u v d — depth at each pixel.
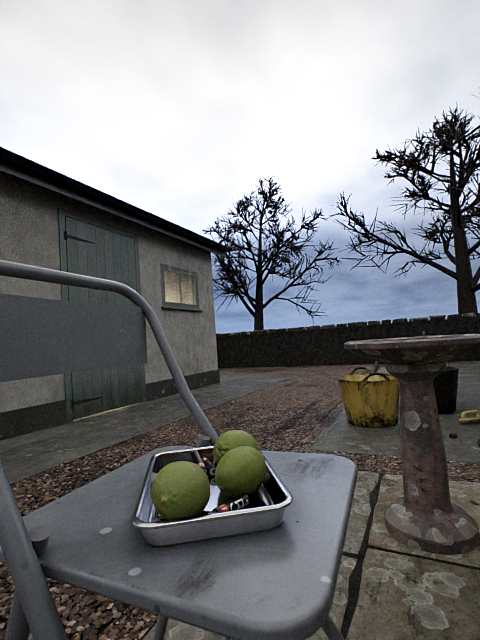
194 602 0.263
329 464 0.527
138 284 4.244
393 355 1.018
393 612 0.798
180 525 0.340
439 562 0.957
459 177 16.162
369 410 2.363
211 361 5.615
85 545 0.351
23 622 0.340
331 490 0.438
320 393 3.920
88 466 1.951
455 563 0.954
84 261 3.566
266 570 0.294
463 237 17.340
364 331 7.332
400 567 0.948
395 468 1.644
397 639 0.726
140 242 4.360
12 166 2.804
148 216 4.107
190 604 0.263
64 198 3.435
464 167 15.901
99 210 3.817
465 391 3.475
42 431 2.952
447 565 0.943
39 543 0.334
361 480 1.525
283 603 0.256
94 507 0.435
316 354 7.794
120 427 2.904
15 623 0.337
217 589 0.276
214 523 0.345
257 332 8.485
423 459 1.074
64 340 0.563
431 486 1.065
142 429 2.780
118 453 2.159
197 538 0.344
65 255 3.374
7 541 0.314
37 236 3.150
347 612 0.811
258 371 7.285
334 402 3.330
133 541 0.352
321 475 0.487
